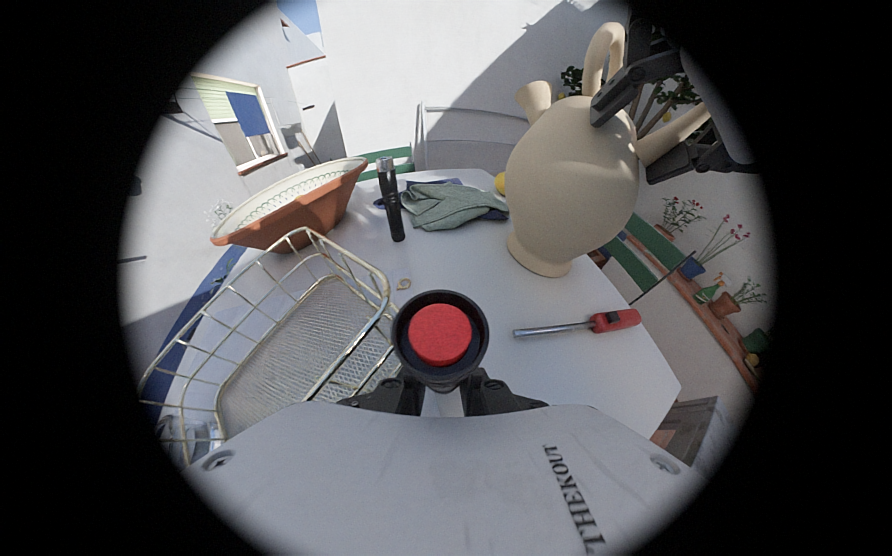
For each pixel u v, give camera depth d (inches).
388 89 22.64
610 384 4.60
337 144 103.46
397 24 12.40
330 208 9.16
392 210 8.50
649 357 4.94
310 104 70.30
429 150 36.66
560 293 7.81
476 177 19.23
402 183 17.62
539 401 2.04
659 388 3.87
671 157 2.19
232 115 26.39
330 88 67.47
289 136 67.17
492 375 5.47
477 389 2.79
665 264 9.70
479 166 43.10
